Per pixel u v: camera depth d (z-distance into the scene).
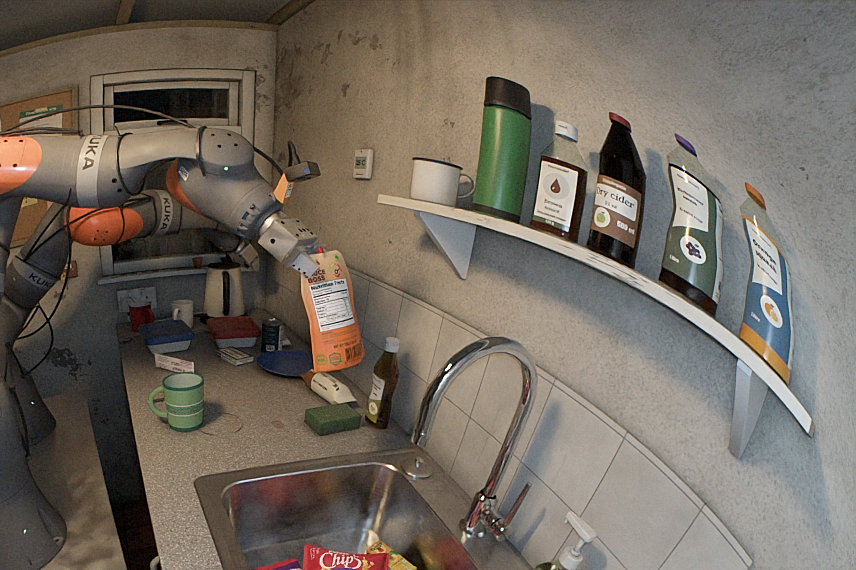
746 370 0.193
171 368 1.170
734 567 0.325
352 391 1.117
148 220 0.906
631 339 0.405
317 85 0.780
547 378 0.565
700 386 0.325
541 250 0.487
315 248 0.611
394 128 0.639
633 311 0.384
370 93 0.632
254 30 0.743
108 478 2.059
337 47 0.602
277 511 0.896
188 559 0.687
